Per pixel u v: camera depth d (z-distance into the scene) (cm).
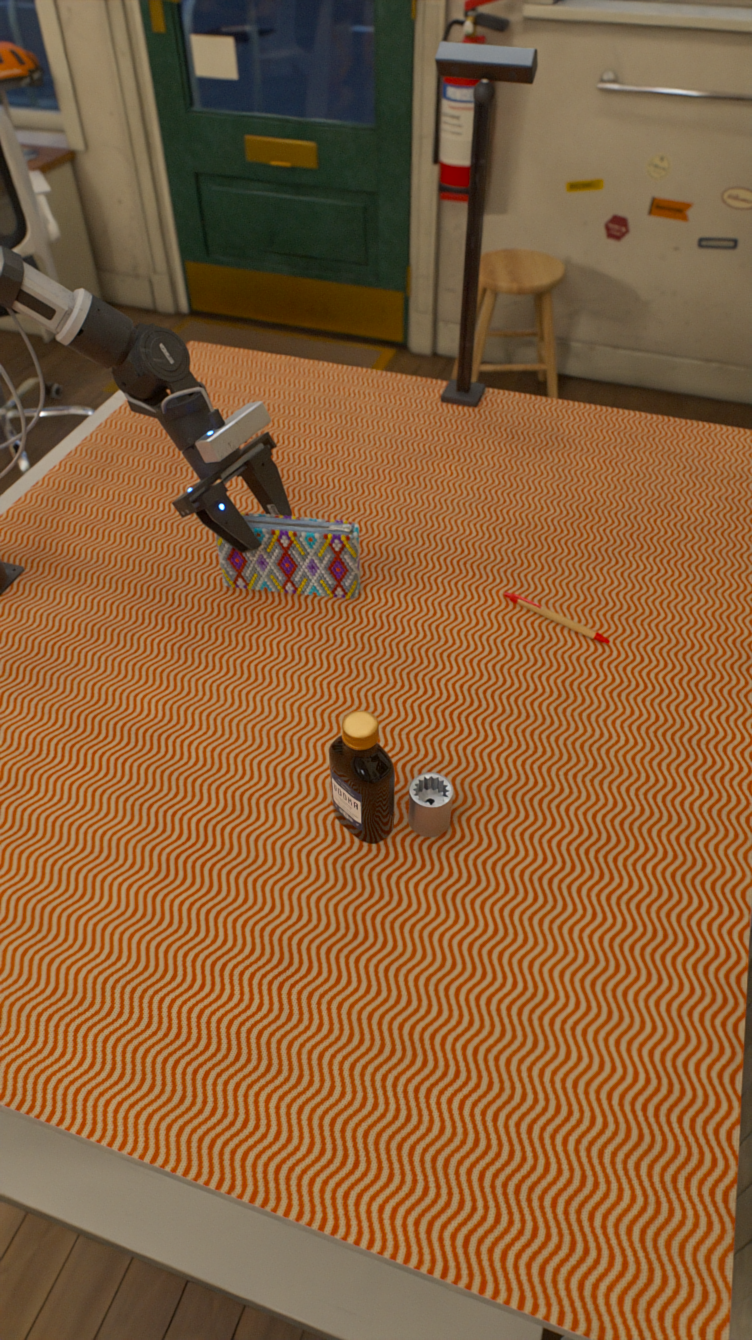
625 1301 57.4
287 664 98.6
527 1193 61.8
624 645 100.7
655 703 94.4
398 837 82.5
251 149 297.0
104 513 118.8
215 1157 63.4
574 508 119.5
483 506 119.9
